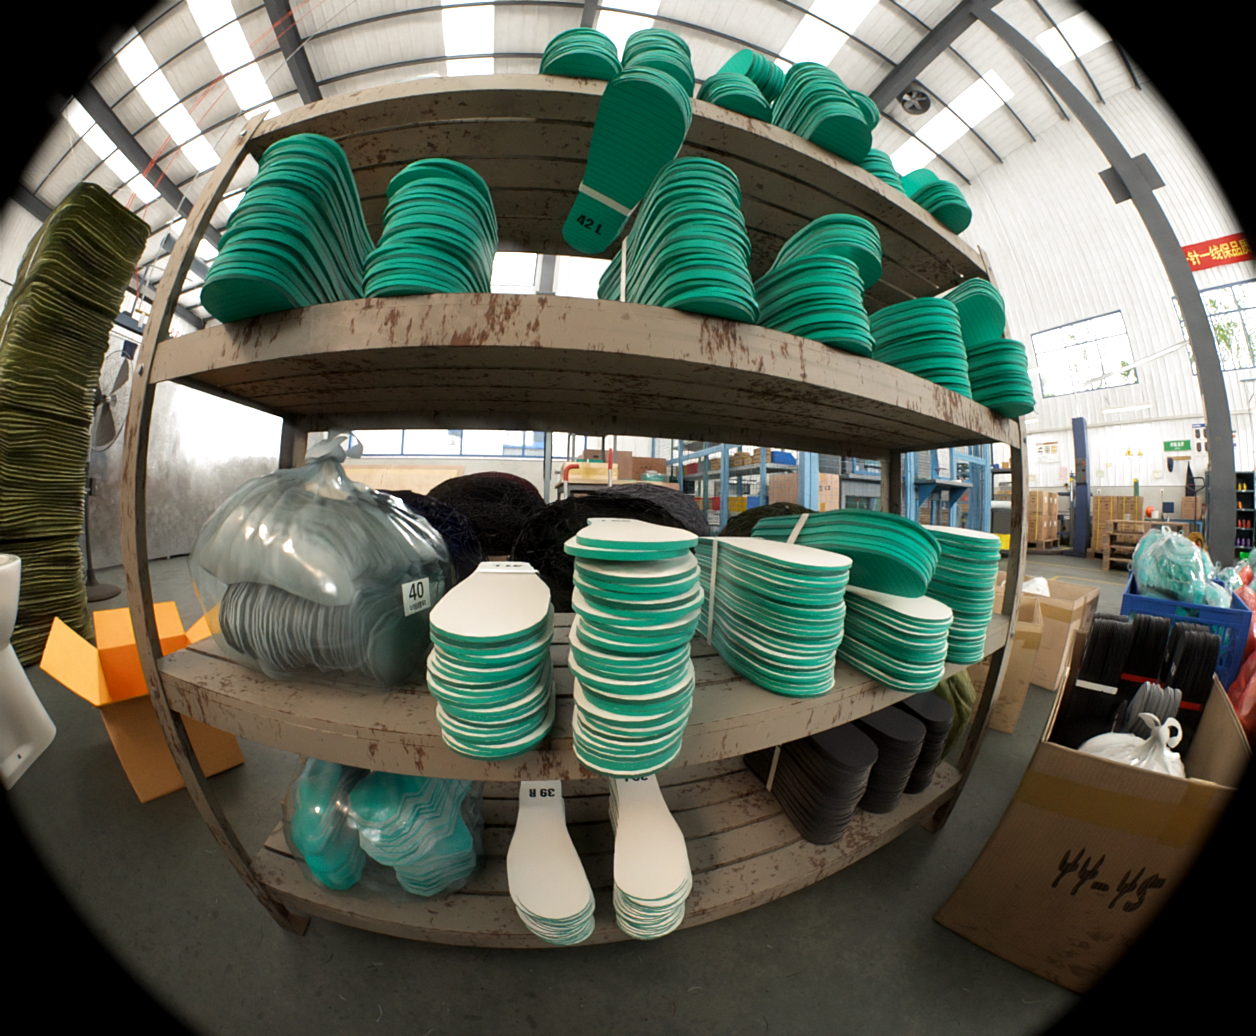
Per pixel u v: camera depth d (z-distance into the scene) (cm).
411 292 21.2
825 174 32.6
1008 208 400.5
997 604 88.4
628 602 19.6
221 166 14.4
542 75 22.1
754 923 31.0
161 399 166.1
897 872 32.5
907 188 38.1
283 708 19.8
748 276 25.1
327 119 19.6
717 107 25.9
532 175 38.1
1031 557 320.4
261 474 342.1
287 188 14.2
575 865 28.8
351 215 23.6
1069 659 32.0
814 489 238.1
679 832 32.4
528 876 26.5
